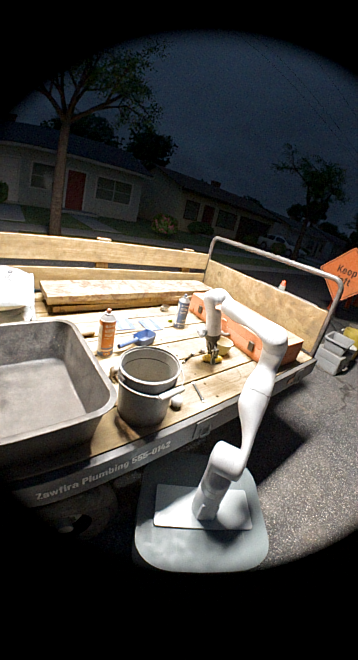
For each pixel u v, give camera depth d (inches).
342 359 98.86
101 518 28.63
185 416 31.13
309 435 64.70
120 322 50.13
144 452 26.26
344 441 64.76
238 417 65.76
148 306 61.77
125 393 26.39
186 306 52.57
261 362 32.79
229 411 36.14
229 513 30.52
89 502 25.42
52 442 19.89
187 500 31.14
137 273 67.67
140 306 60.09
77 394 29.32
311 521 40.98
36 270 50.65
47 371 31.47
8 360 30.03
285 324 62.55
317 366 106.05
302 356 56.67
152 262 69.33
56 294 44.86
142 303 60.11
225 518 29.73
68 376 31.81
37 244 48.75
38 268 50.77
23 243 46.85
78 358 30.58
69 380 31.20
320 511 43.34
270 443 59.31
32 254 48.85
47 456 20.68
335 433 67.37
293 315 60.77
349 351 111.08
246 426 27.58
